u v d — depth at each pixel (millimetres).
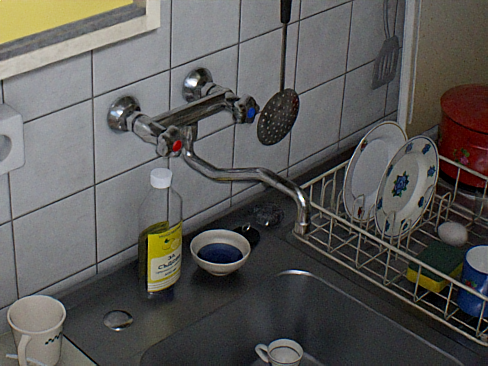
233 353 1500
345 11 1718
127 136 1438
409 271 1475
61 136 1349
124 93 1406
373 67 1838
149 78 1432
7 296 1371
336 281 1505
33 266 1388
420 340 1365
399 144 1666
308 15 1647
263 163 1690
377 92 1876
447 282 1459
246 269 1540
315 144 1783
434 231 1638
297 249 1590
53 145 1344
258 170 1311
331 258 1551
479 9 1936
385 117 1927
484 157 1726
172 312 1439
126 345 1368
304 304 1544
